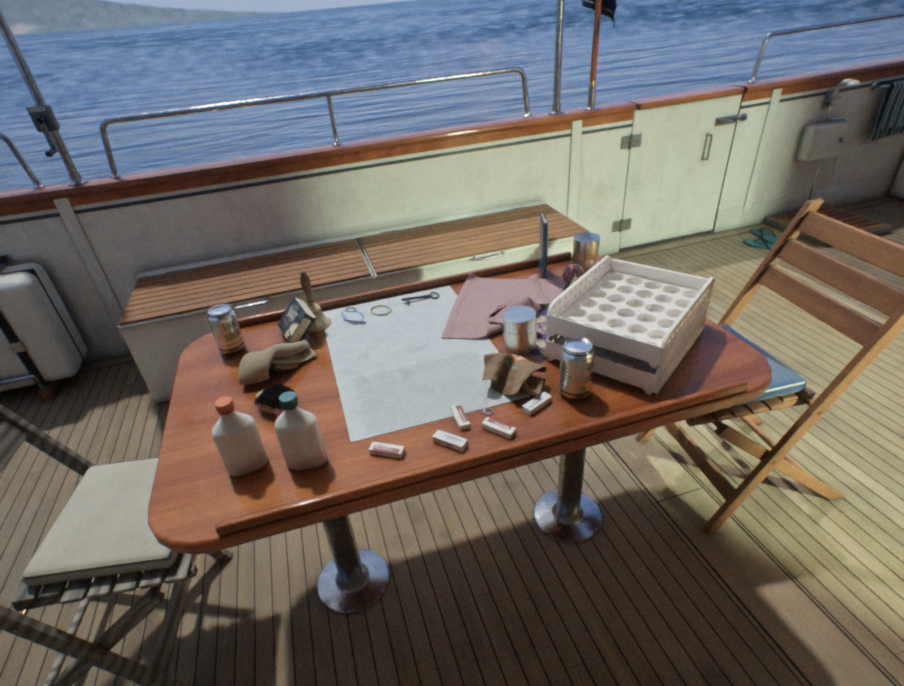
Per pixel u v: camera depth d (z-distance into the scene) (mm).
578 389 1079
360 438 1063
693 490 1811
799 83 3163
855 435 1960
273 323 1490
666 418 1051
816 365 2317
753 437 1993
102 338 2806
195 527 911
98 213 2504
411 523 1798
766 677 1320
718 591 1510
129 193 2492
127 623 1202
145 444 2251
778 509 1721
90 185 2425
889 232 3350
